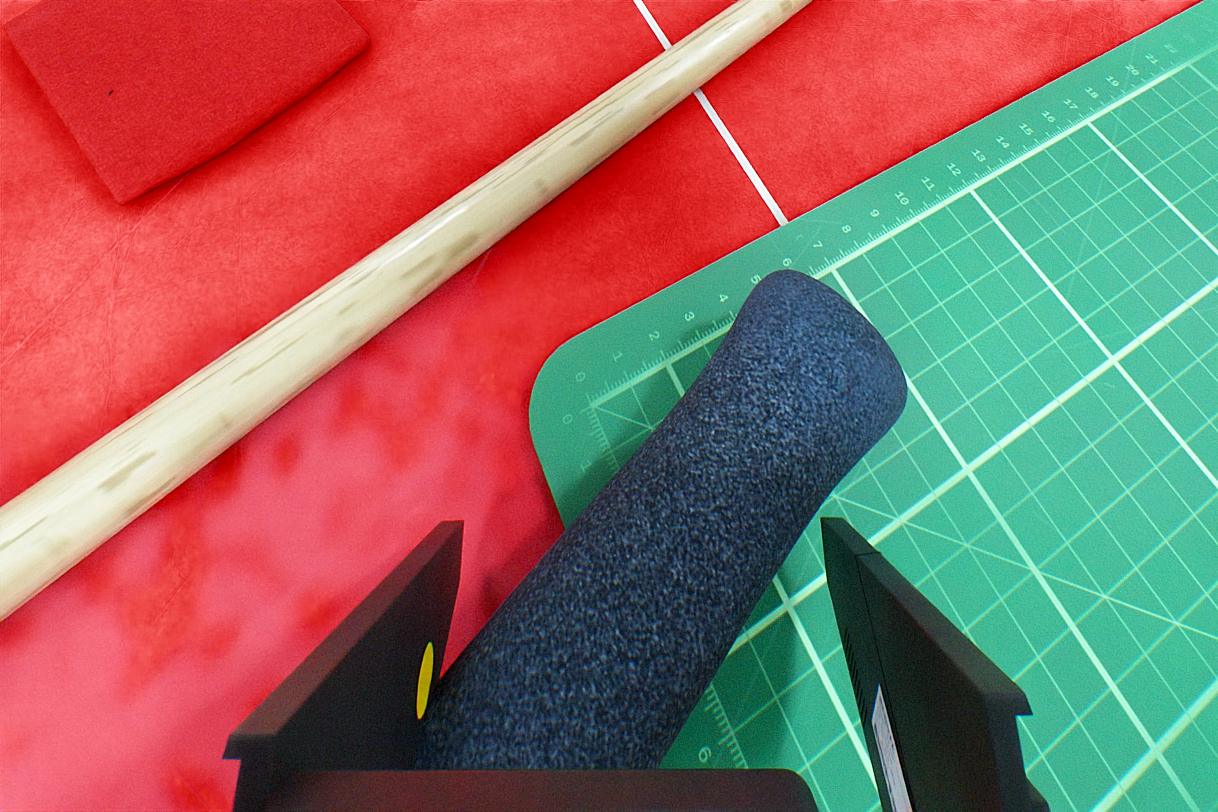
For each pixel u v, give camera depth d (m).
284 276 0.179
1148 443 0.165
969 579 0.147
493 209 0.177
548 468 0.155
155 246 0.181
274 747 0.067
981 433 0.164
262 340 0.155
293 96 0.203
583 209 0.194
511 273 0.183
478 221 0.175
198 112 0.194
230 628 0.138
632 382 0.166
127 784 0.125
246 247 0.183
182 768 0.127
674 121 0.213
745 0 0.226
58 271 0.176
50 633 0.136
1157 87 0.227
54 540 0.133
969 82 0.228
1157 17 0.250
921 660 0.089
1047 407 0.168
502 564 0.147
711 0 0.242
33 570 0.131
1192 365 0.176
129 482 0.139
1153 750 0.133
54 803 0.123
